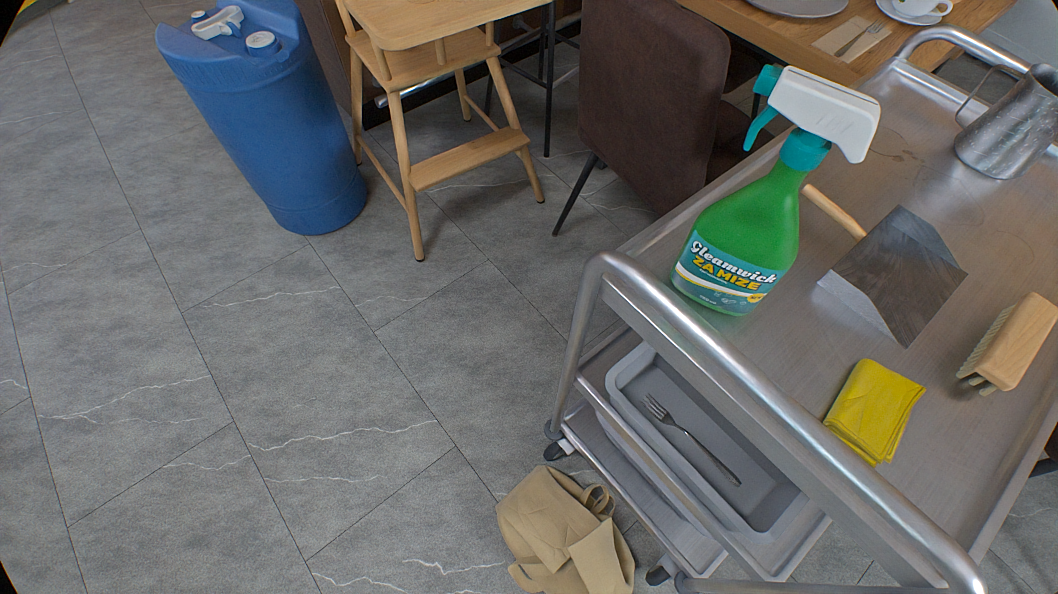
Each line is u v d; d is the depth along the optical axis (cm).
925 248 59.4
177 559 108.3
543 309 146.9
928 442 46.3
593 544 96.5
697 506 70.7
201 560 108.4
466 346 139.6
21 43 222.4
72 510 112.9
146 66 209.9
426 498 117.1
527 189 173.8
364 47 125.2
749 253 44.4
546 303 148.1
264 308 144.6
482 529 113.8
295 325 141.8
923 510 42.9
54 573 105.3
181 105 195.5
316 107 126.4
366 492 117.4
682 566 95.1
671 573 98.6
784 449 44.5
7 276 148.5
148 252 154.8
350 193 155.7
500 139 143.2
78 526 111.0
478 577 108.3
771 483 73.9
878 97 76.3
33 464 118.1
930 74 77.6
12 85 203.2
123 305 143.9
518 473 120.9
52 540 109.0
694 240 47.8
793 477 45.9
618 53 90.8
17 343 136.1
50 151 179.7
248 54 111.5
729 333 52.4
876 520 41.0
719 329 52.6
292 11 114.0
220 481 117.7
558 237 162.1
